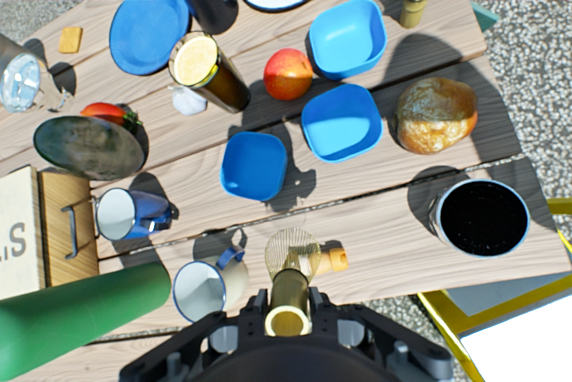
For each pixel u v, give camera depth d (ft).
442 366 0.288
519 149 0.976
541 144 2.963
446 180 1.038
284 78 1.040
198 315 1.083
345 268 1.050
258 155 1.271
